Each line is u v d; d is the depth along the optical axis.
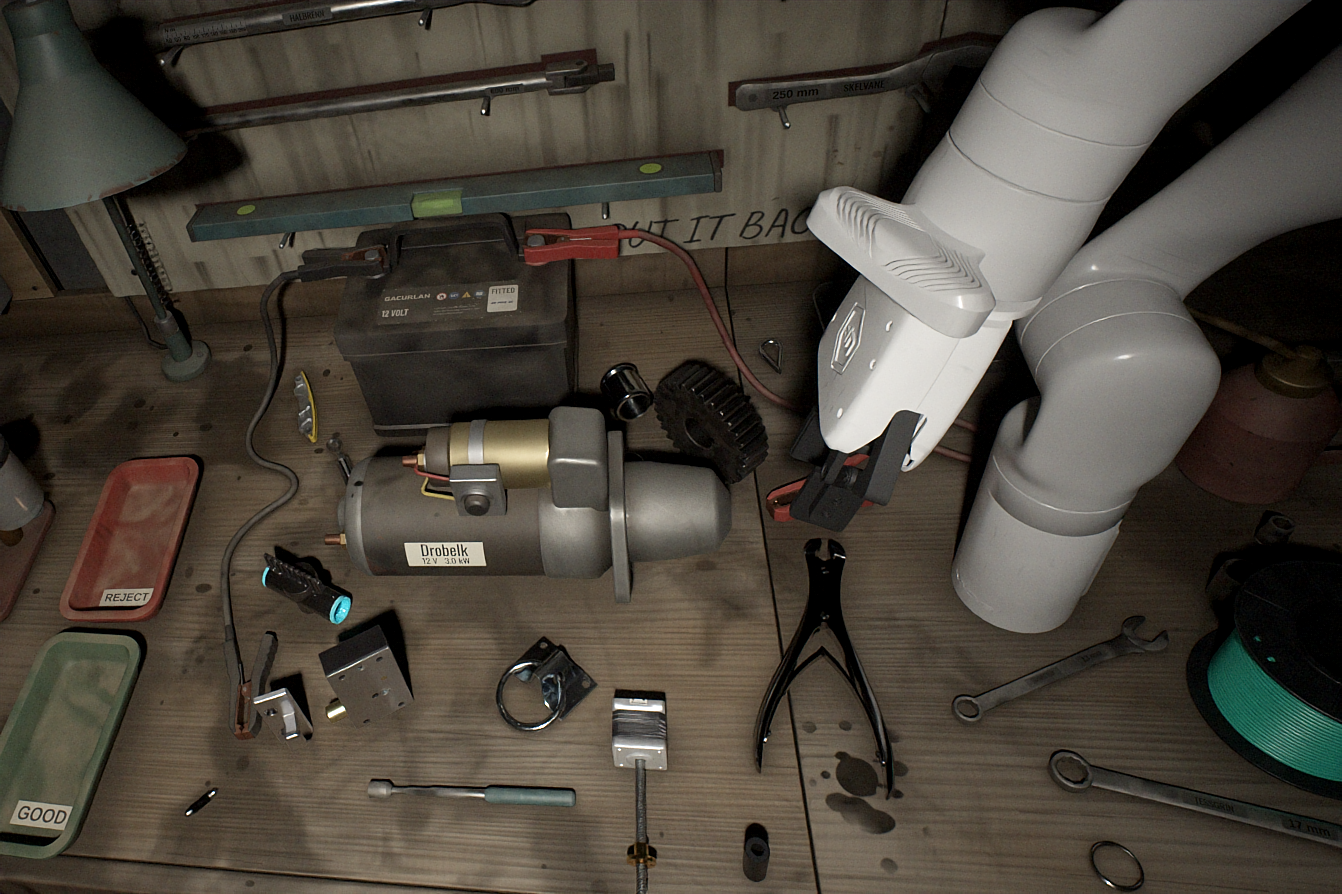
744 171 0.996
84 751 0.879
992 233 0.400
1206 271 0.587
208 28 0.927
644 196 0.974
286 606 0.948
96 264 1.226
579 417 0.777
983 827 0.681
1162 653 0.737
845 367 0.486
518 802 0.757
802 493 0.533
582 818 0.746
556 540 0.793
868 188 0.990
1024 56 0.374
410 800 0.786
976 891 0.656
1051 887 0.648
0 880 0.820
